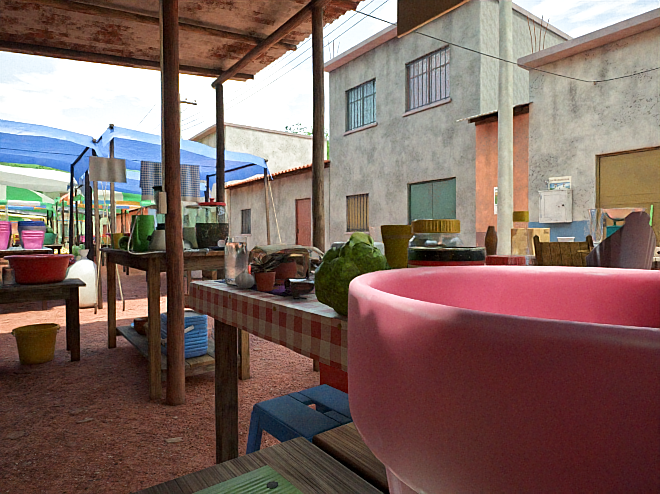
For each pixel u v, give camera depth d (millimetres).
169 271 2204
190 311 2741
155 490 233
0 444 1803
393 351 82
